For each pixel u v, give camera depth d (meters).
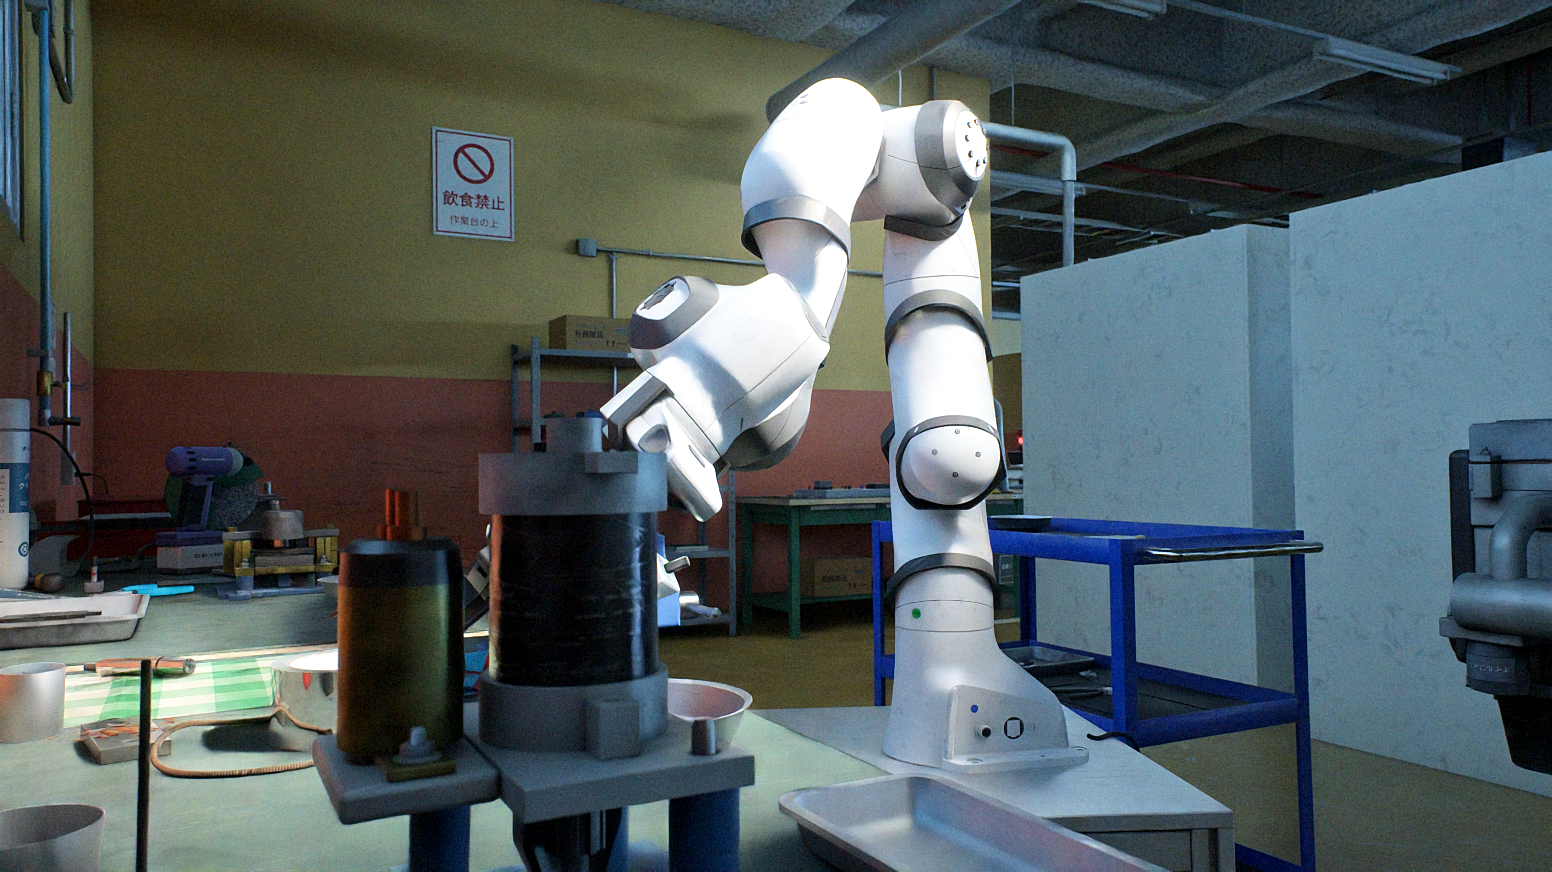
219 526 2.221
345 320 5.903
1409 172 11.542
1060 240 15.455
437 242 6.140
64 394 4.008
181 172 5.569
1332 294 3.912
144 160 5.497
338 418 5.870
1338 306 3.891
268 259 5.739
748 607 6.863
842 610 7.302
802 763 0.704
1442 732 3.577
